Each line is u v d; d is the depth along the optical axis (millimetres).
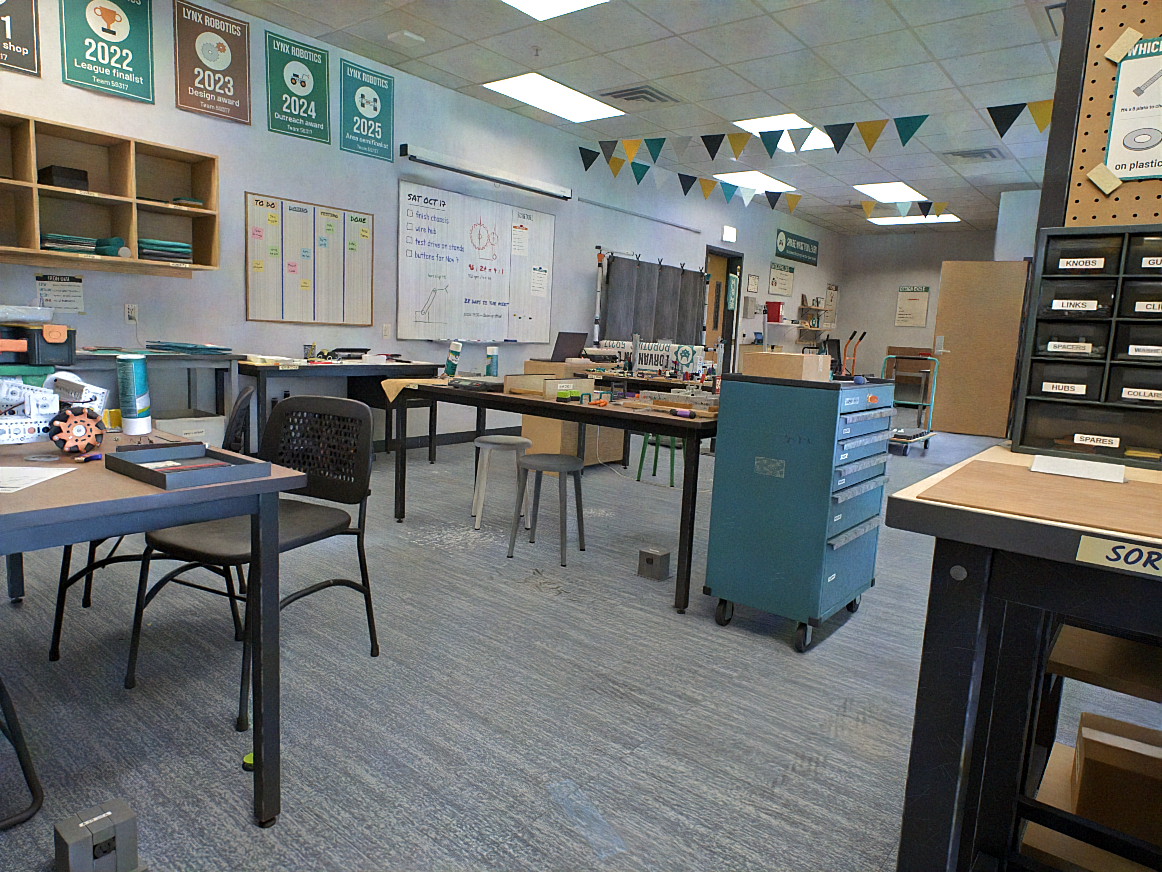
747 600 2568
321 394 5360
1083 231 1001
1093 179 1134
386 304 5697
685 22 4430
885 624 2784
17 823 1475
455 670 2241
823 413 2349
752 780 1761
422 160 5608
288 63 4858
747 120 6326
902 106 5783
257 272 4867
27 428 1479
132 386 1744
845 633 2679
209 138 4542
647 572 3176
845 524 2517
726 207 9574
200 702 1984
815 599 2412
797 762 1845
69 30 3921
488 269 6459
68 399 1649
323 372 4680
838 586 2542
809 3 4092
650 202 8245
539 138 6763
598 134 7071
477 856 1463
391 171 5583
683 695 2158
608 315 7522
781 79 5319
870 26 4354
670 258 8702
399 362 5301
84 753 1733
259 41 4703
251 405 4962
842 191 9160
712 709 2086
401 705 2021
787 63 5005
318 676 2160
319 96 5051
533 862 1455
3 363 2073
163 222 4392
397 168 5620
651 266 7959
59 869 1329
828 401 2336
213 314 4693
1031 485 801
